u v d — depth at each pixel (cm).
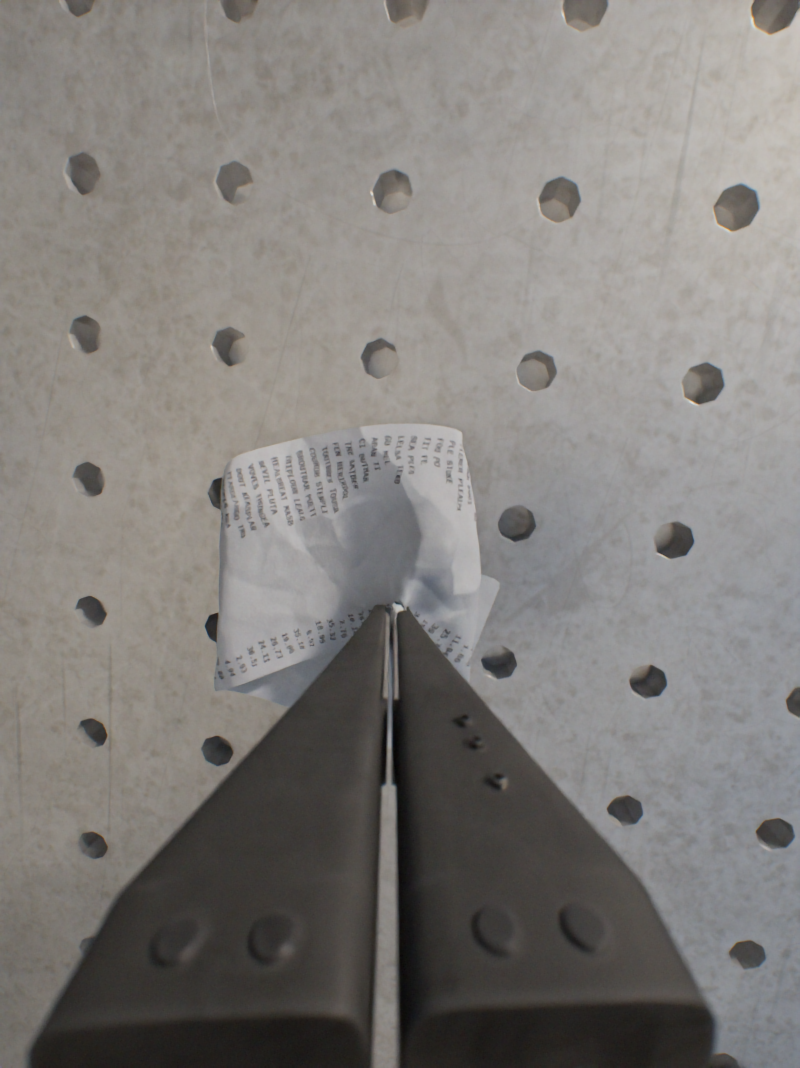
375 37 13.8
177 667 17.4
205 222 14.9
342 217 14.6
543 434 15.0
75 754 18.3
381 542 15.4
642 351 14.3
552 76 13.5
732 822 16.3
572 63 13.4
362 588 15.8
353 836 5.9
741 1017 17.4
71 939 19.7
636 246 13.9
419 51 13.7
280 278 15.0
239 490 14.9
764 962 17.0
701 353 14.2
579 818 6.2
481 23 13.5
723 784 16.1
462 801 6.4
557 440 15.0
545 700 16.3
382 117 14.0
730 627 15.3
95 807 18.6
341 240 14.7
